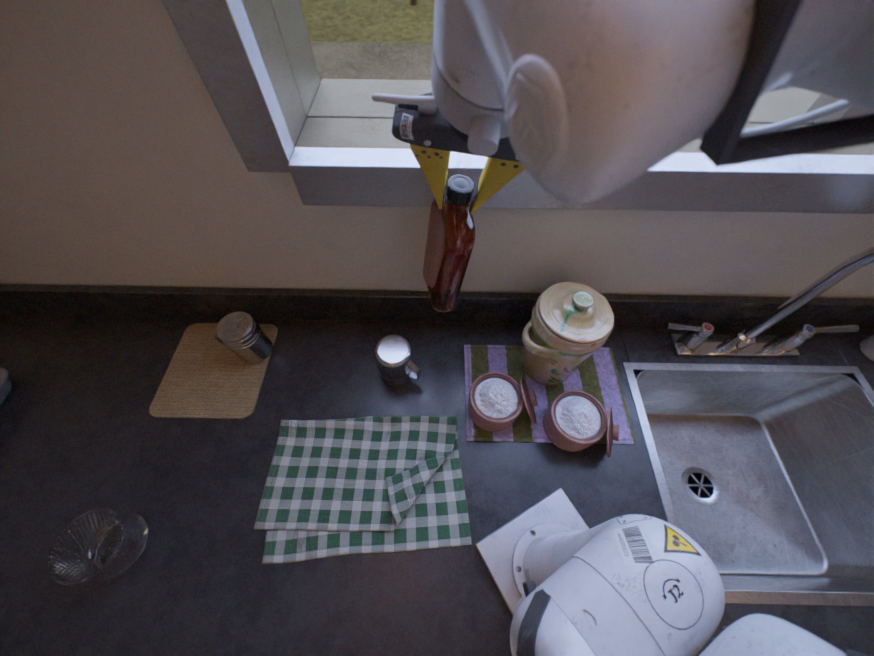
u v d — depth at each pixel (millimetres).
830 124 136
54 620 508
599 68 101
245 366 715
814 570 741
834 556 737
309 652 491
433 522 573
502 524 574
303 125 510
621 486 604
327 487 599
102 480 606
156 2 338
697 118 116
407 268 656
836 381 730
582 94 106
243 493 596
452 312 741
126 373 710
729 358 733
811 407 790
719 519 790
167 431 650
